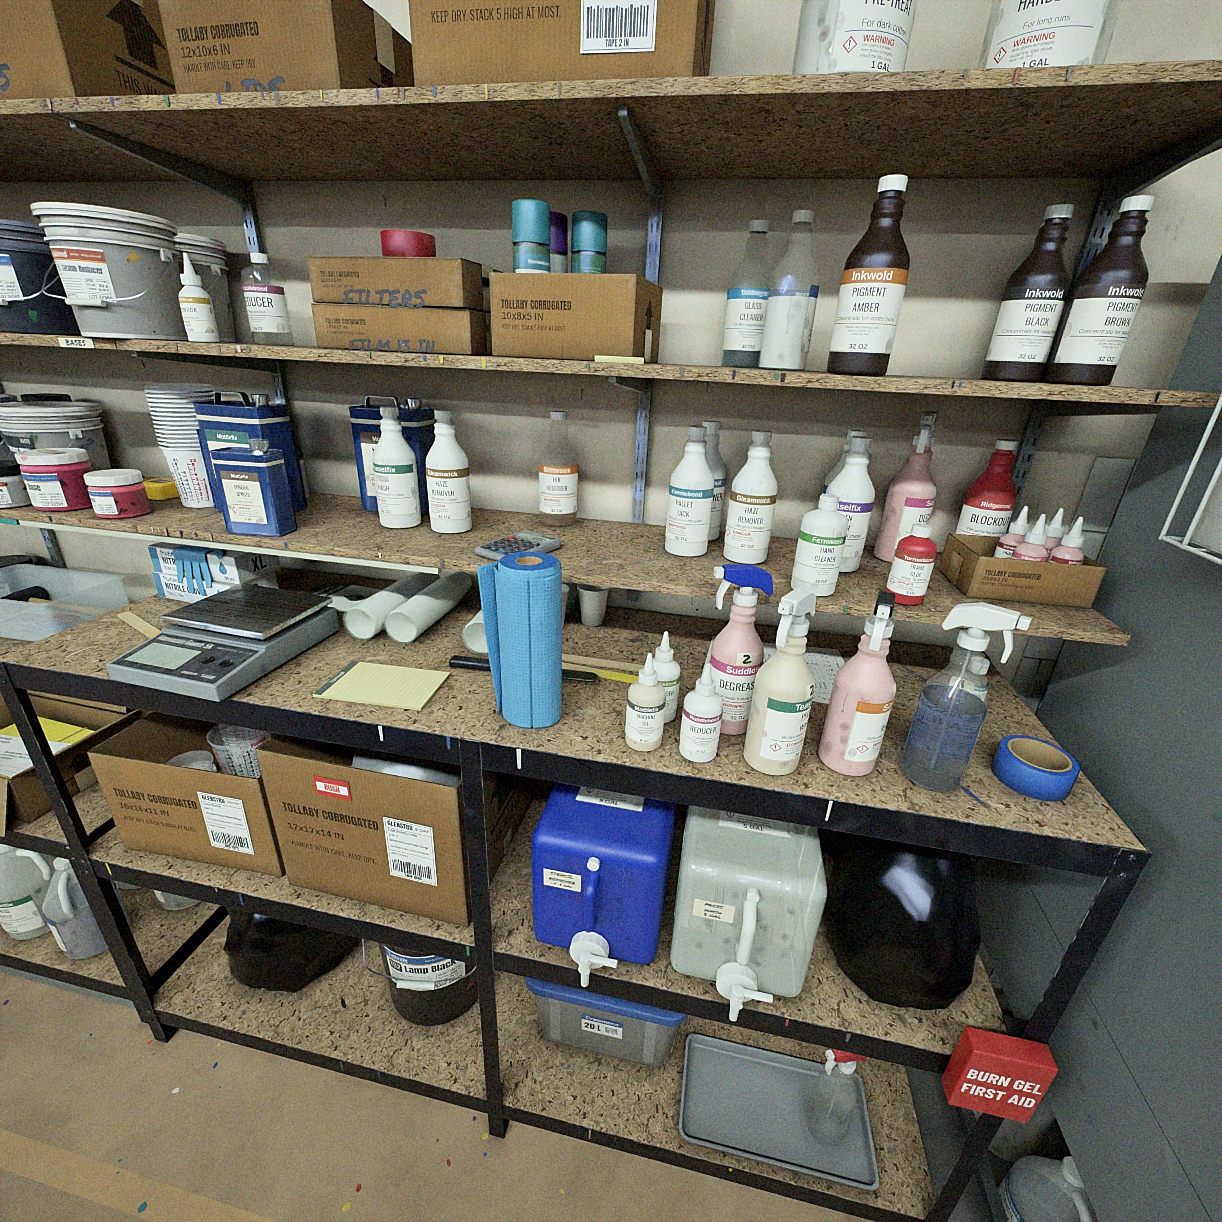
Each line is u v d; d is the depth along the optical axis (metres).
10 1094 1.452
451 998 1.483
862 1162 1.287
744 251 1.140
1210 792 0.797
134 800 1.259
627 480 1.362
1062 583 0.985
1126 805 0.947
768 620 1.426
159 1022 1.541
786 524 1.328
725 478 1.231
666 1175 1.364
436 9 0.810
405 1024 1.511
